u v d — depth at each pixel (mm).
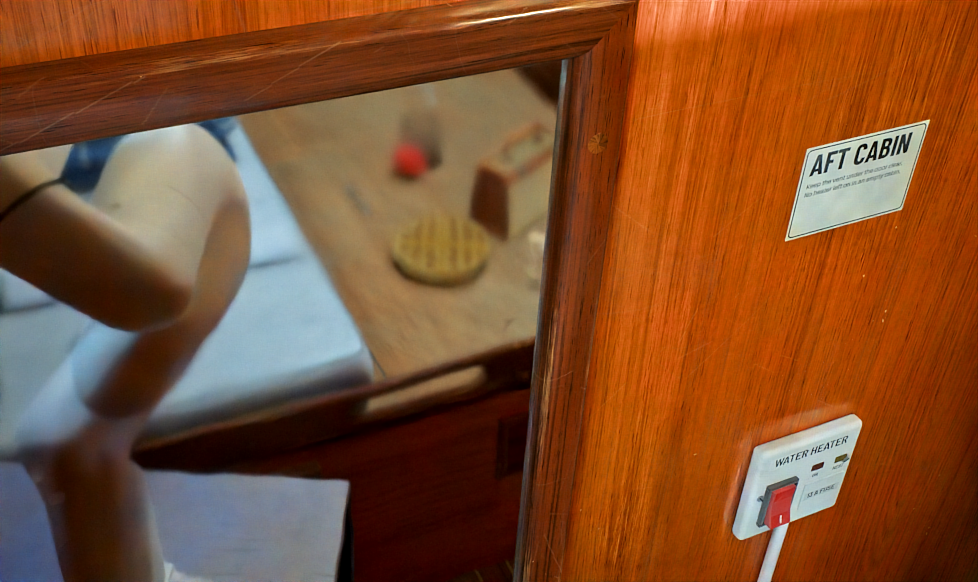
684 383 660
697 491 735
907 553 932
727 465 732
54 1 379
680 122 538
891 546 911
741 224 600
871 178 625
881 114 598
